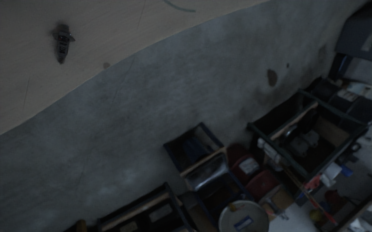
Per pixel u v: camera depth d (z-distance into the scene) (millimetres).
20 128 793
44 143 909
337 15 1496
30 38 160
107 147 1172
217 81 1295
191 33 975
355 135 1359
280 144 1873
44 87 193
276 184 1489
